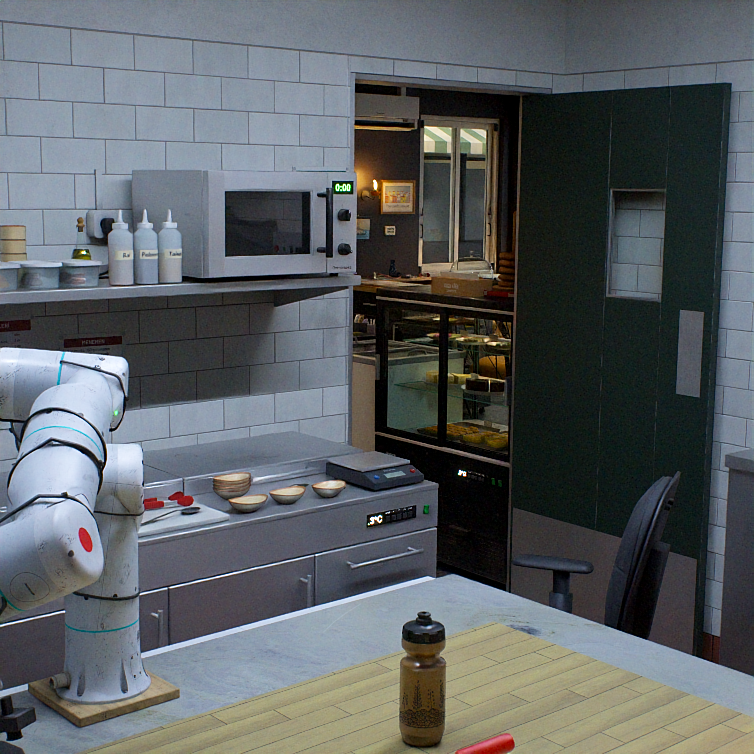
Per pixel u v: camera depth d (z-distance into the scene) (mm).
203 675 2275
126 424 3873
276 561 3341
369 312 9044
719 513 4543
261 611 3326
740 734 2055
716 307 4337
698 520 4449
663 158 4431
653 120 4450
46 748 1978
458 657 2371
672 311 4457
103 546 2083
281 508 3382
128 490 2080
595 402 4768
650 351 4547
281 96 4092
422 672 1967
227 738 2016
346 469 3656
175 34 3822
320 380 4337
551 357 4921
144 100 3779
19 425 1829
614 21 4720
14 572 1385
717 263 4310
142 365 3883
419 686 1970
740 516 3852
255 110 4035
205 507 3325
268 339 4176
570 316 4827
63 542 1380
